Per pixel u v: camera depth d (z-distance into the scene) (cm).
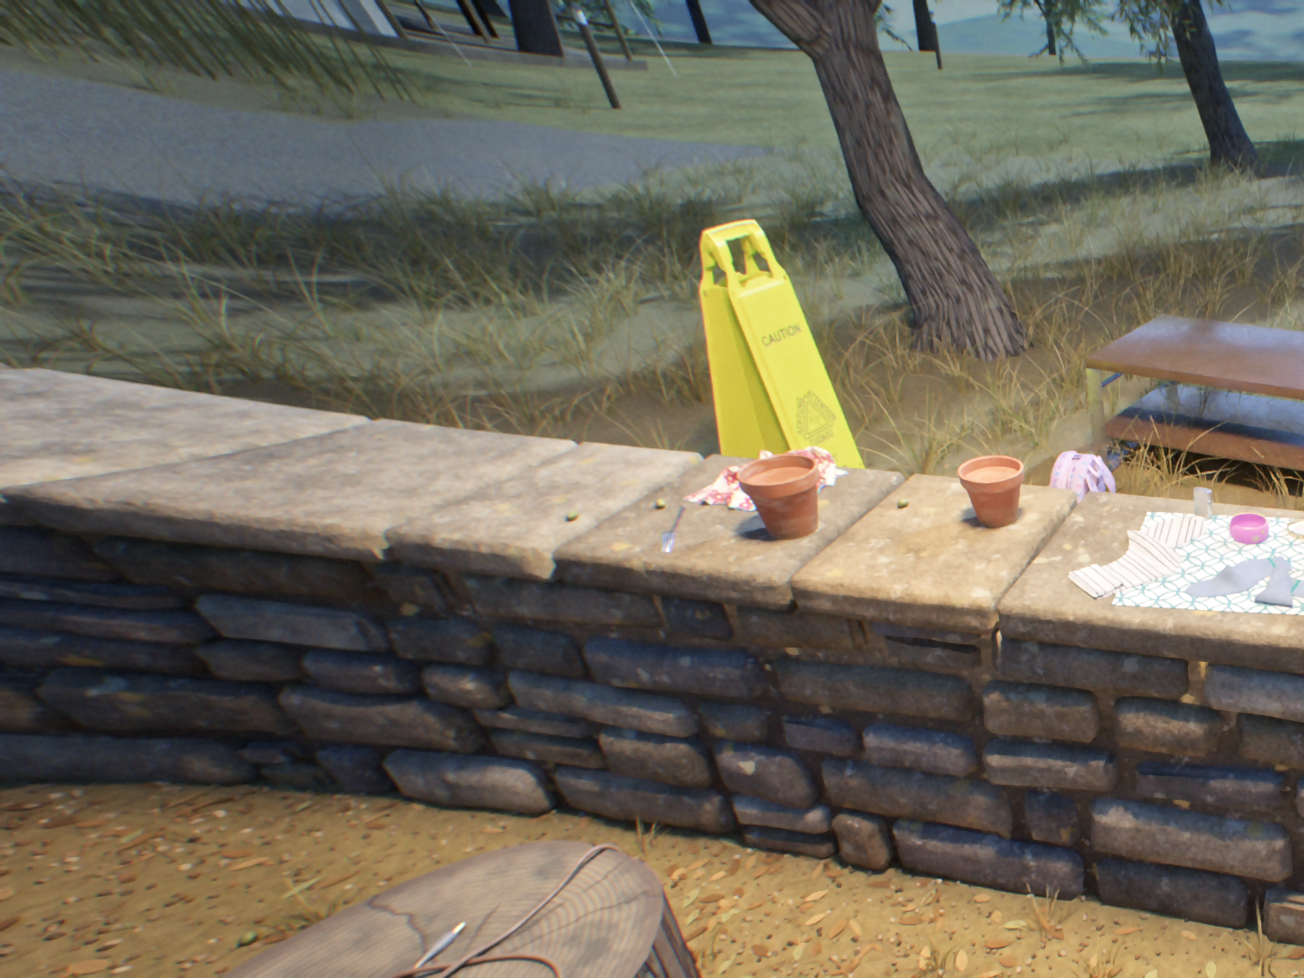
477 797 226.3
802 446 321.7
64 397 228.7
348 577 197.8
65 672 226.0
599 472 208.6
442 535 185.1
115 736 238.2
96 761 240.5
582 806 224.7
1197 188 868.4
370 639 207.9
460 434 224.9
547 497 198.6
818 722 195.2
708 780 209.7
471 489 202.8
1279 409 391.3
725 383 316.8
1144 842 189.4
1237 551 178.2
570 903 147.1
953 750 187.8
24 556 206.8
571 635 198.3
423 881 152.0
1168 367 348.3
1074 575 170.1
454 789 226.1
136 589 210.2
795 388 318.6
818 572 173.1
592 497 198.6
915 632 173.6
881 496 201.4
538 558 182.0
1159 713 171.4
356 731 221.0
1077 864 199.6
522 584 190.6
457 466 210.5
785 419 316.1
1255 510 192.5
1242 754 173.6
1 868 225.3
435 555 186.6
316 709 218.7
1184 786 179.8
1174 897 197.5
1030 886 204.1
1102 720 179.8
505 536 184.8
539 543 182.6
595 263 636.2
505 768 221.8
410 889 150.9
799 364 319.9
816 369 326.4
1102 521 188.8
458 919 145.7
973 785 195.3
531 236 693.9
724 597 176.9
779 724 199.0
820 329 508.4
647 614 188.7
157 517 193.3
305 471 206.4
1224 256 650.4
